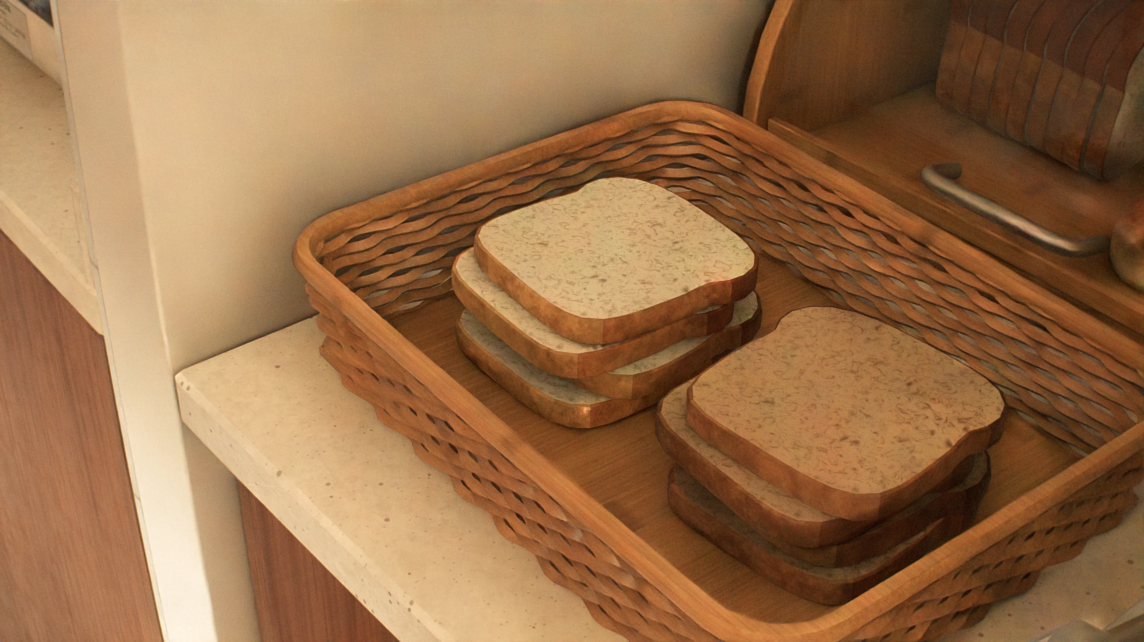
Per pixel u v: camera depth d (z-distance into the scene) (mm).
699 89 904
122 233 735
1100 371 681
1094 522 647
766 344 678
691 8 870
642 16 849
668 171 852
